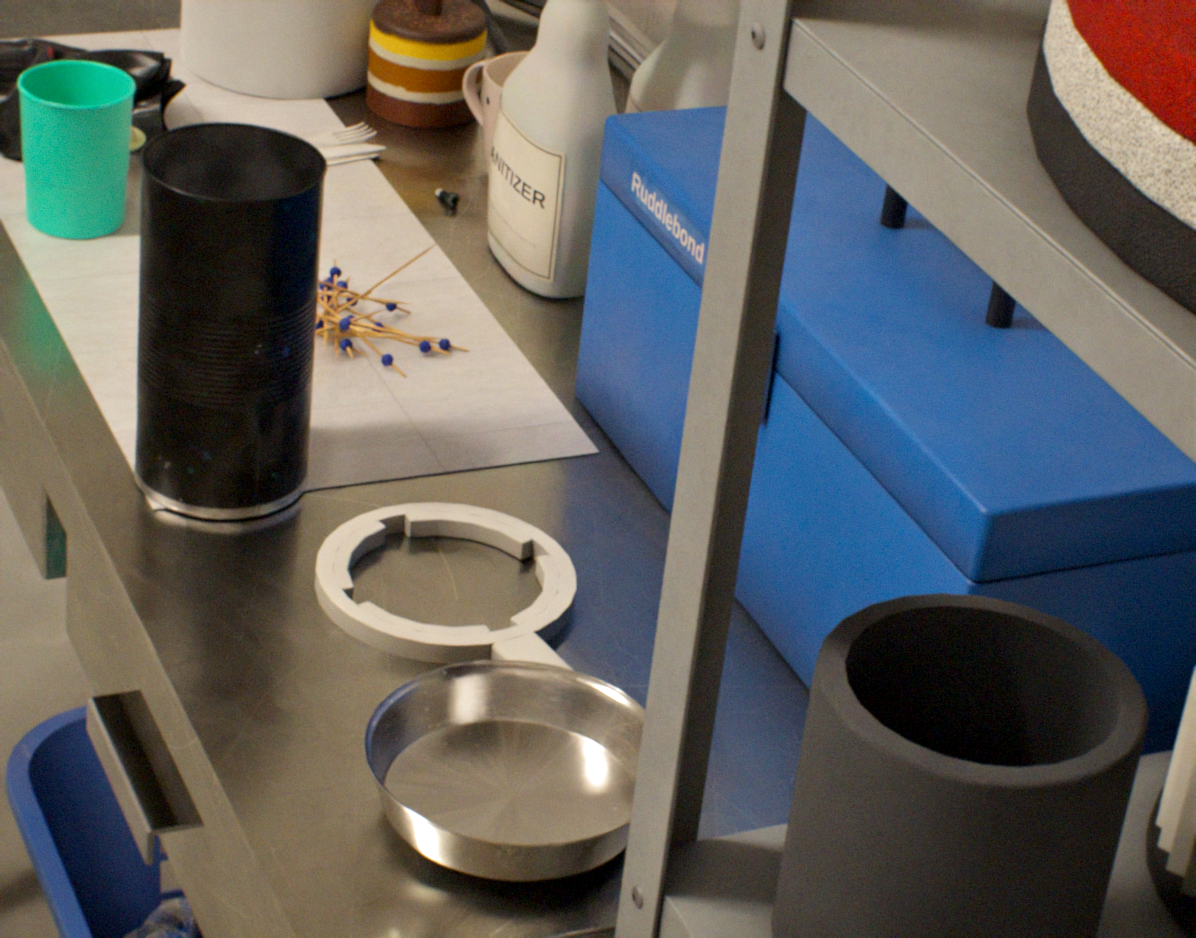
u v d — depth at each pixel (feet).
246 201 4.947
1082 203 3.022
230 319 5.064
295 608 5.059
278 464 5.273
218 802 4.619
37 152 6.085
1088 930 3.934
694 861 4.248
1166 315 2.875
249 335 5.092
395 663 4.946
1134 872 4.338
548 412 5.755
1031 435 4.594
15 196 6.333
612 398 5.648
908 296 4.979
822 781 3.851
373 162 6.695
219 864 5.031
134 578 5.089
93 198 6.139
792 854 3.980
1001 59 3.422
